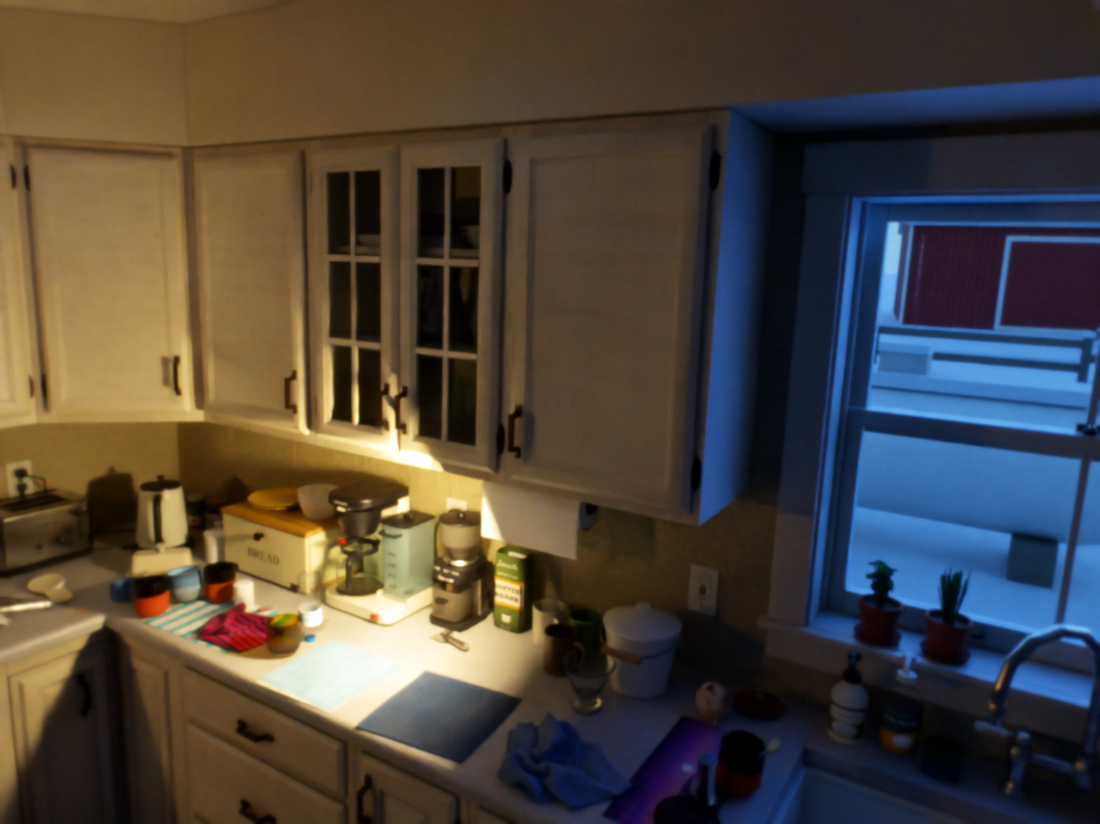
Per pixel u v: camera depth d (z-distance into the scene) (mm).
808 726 1660
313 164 1866
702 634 1856
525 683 1789
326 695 1706
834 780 1555
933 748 1544
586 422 1575
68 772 2058
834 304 1582
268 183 1967
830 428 1646
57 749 2025
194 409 2253
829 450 1667
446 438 1771
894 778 1505
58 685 2012
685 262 1412
